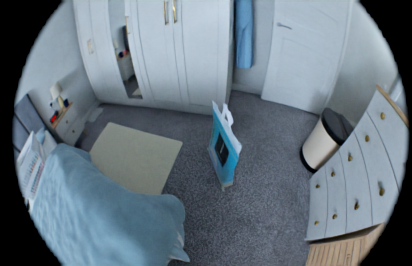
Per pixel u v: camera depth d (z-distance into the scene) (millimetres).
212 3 547
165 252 225
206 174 1006
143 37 805
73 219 147
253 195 885
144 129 1296
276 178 958
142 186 910
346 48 616
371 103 229
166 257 220
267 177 971
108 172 952
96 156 1048
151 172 995
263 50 1219
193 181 969
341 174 467
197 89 1148
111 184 326
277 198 849
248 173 1002
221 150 798
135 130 1281
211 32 738
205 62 938
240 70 1501
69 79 860
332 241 301
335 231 289
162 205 380
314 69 1042
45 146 384
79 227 138
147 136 1229
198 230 726
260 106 1513
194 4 566
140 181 936
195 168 1038
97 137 1226
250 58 1113
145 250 182
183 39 811
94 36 706
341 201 375
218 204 854
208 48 843
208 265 534
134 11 574
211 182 964
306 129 1289
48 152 356
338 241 237
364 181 235
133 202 293
